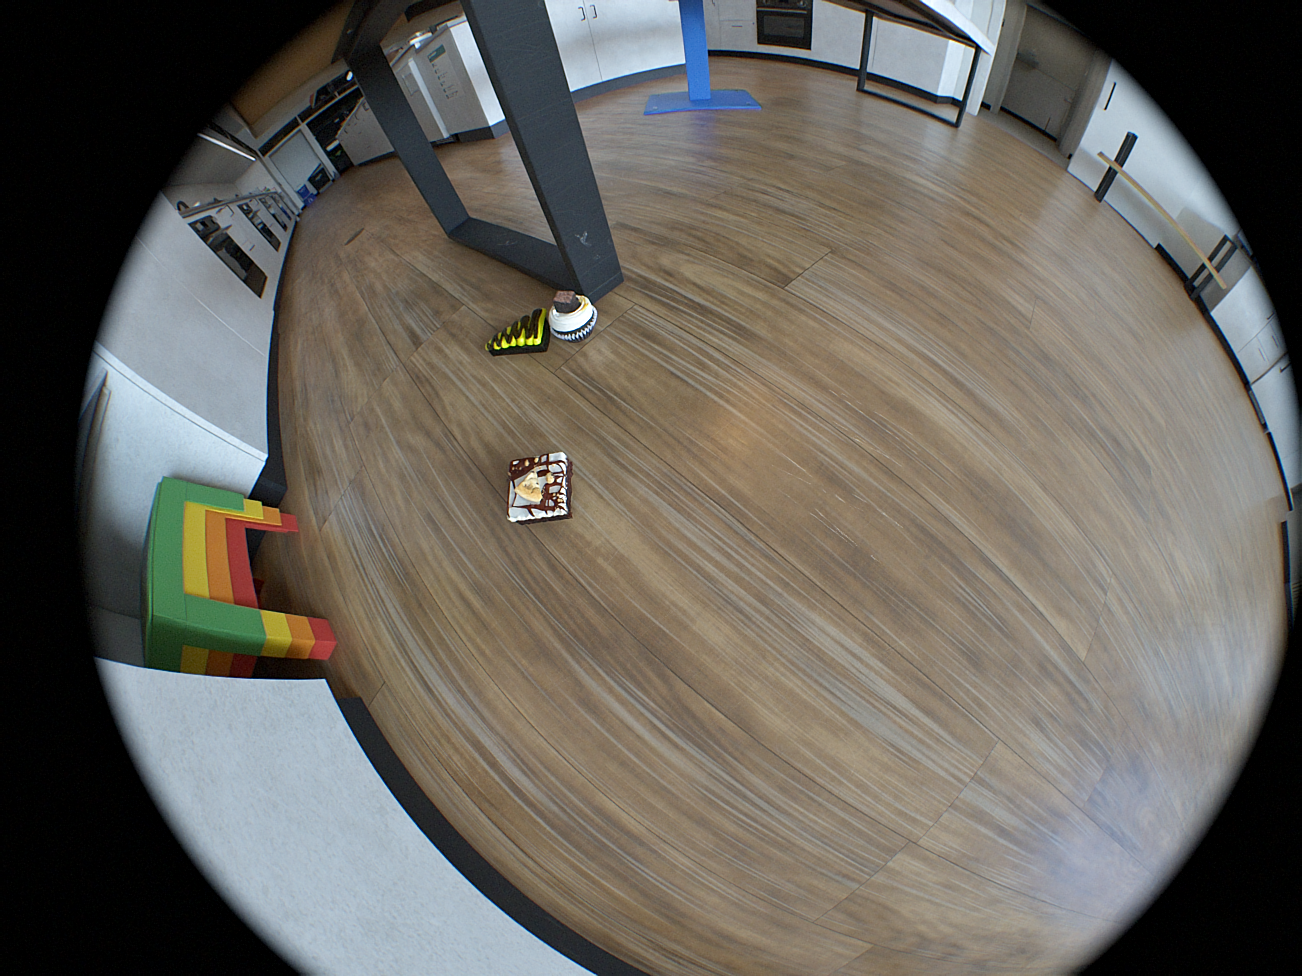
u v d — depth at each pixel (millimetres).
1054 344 500
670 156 789
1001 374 484
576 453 493
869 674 378
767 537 438
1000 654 359
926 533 421
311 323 793
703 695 389
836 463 459
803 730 366
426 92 875
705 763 363
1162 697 242
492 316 606
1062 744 290
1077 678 320
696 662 402
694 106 985
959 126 1035
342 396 609
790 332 528
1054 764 282
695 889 301
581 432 502
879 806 319
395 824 229
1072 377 474
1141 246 776
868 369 499
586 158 344
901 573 410
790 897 284
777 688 384
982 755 318
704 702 386
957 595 392
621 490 471
